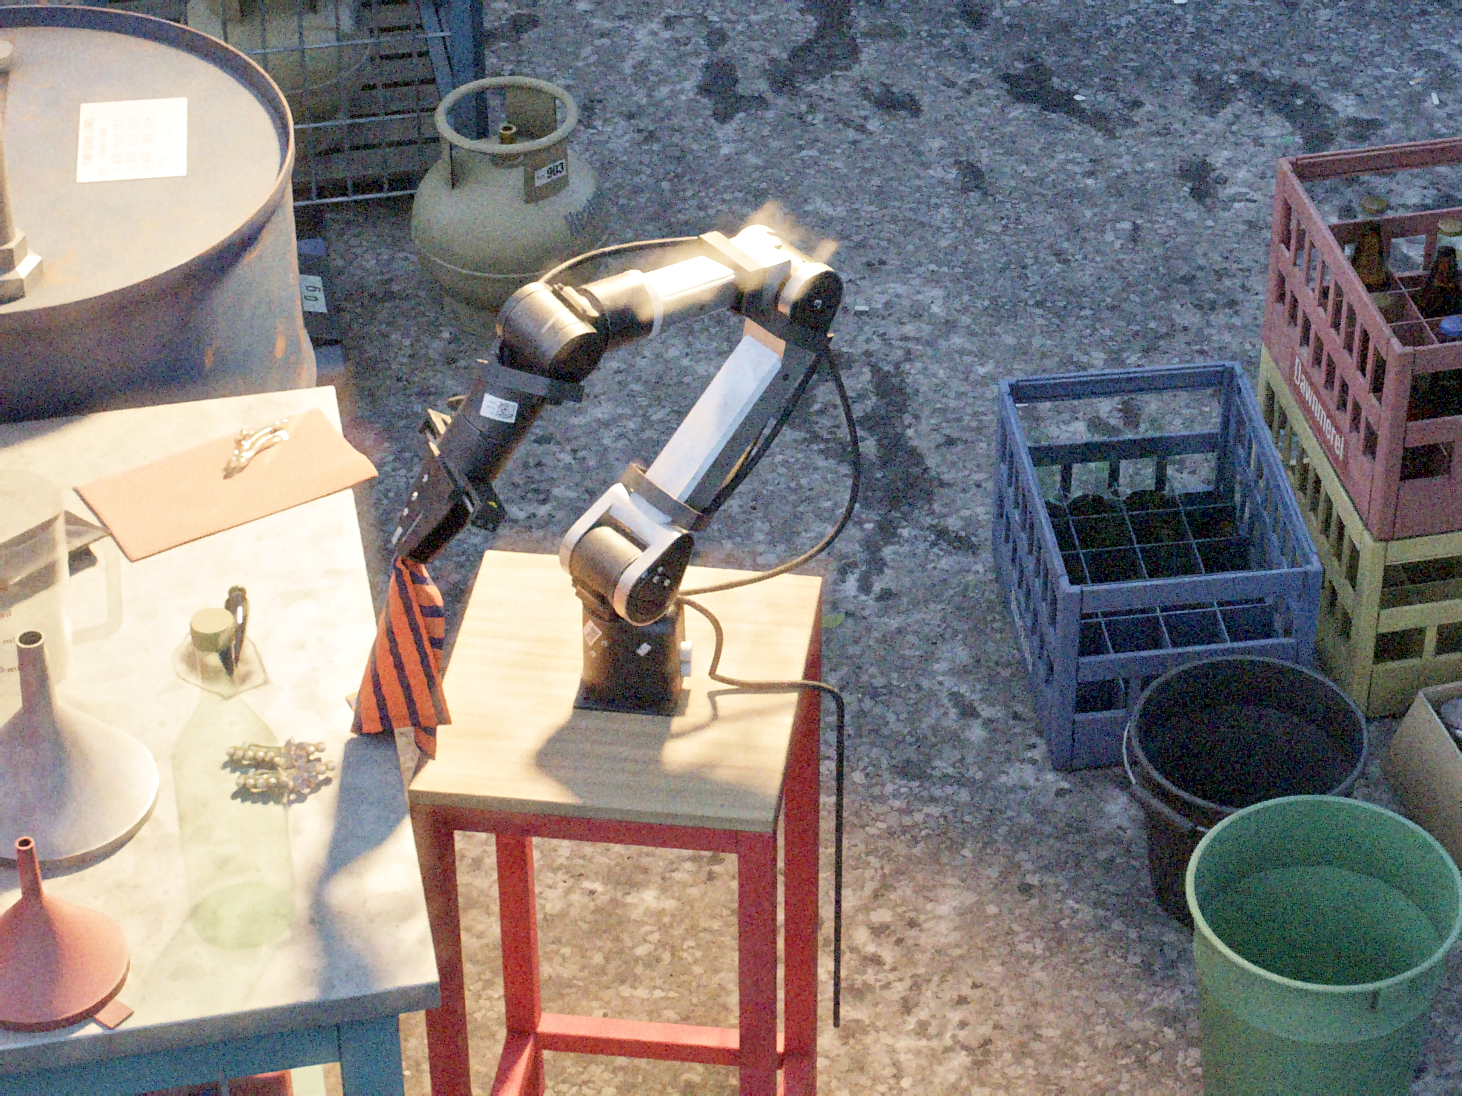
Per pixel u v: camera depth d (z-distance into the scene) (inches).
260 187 140.62
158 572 126.95
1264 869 148.60
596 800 120.86
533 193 187.08
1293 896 149.77
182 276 134.80
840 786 128.68
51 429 133.41
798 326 121.61
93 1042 108.92
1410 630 172.11
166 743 119.66
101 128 143.40
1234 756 161.82
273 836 116.32
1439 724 162.24
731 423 122.95
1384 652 173.50
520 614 128.60
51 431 133.31
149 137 143.06
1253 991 140.41
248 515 129.79
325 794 118.10
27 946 108.65
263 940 112.45
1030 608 168.30
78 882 114.04
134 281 133.32
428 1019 126.60
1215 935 148.00
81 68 147.16
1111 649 166.59
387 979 111.40
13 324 131.61
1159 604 161.24
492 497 115.30
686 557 122.82
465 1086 128.80
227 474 131.66
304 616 125.46
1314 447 170.12
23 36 148.98
